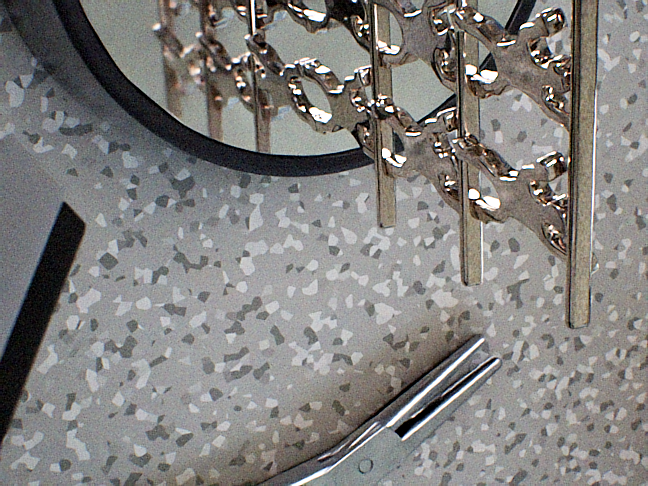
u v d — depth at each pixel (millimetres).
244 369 304
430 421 318
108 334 290
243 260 297
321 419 314
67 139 276
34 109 272
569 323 185
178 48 243
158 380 296
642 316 342
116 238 285
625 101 326
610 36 320
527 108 316
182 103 246
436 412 318
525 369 332
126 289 289
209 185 290
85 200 281
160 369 296
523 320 329
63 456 292
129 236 286
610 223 332
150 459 300
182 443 302
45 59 261
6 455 287
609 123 325
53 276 63
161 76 243
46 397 287
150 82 242
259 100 251
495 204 204
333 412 315
